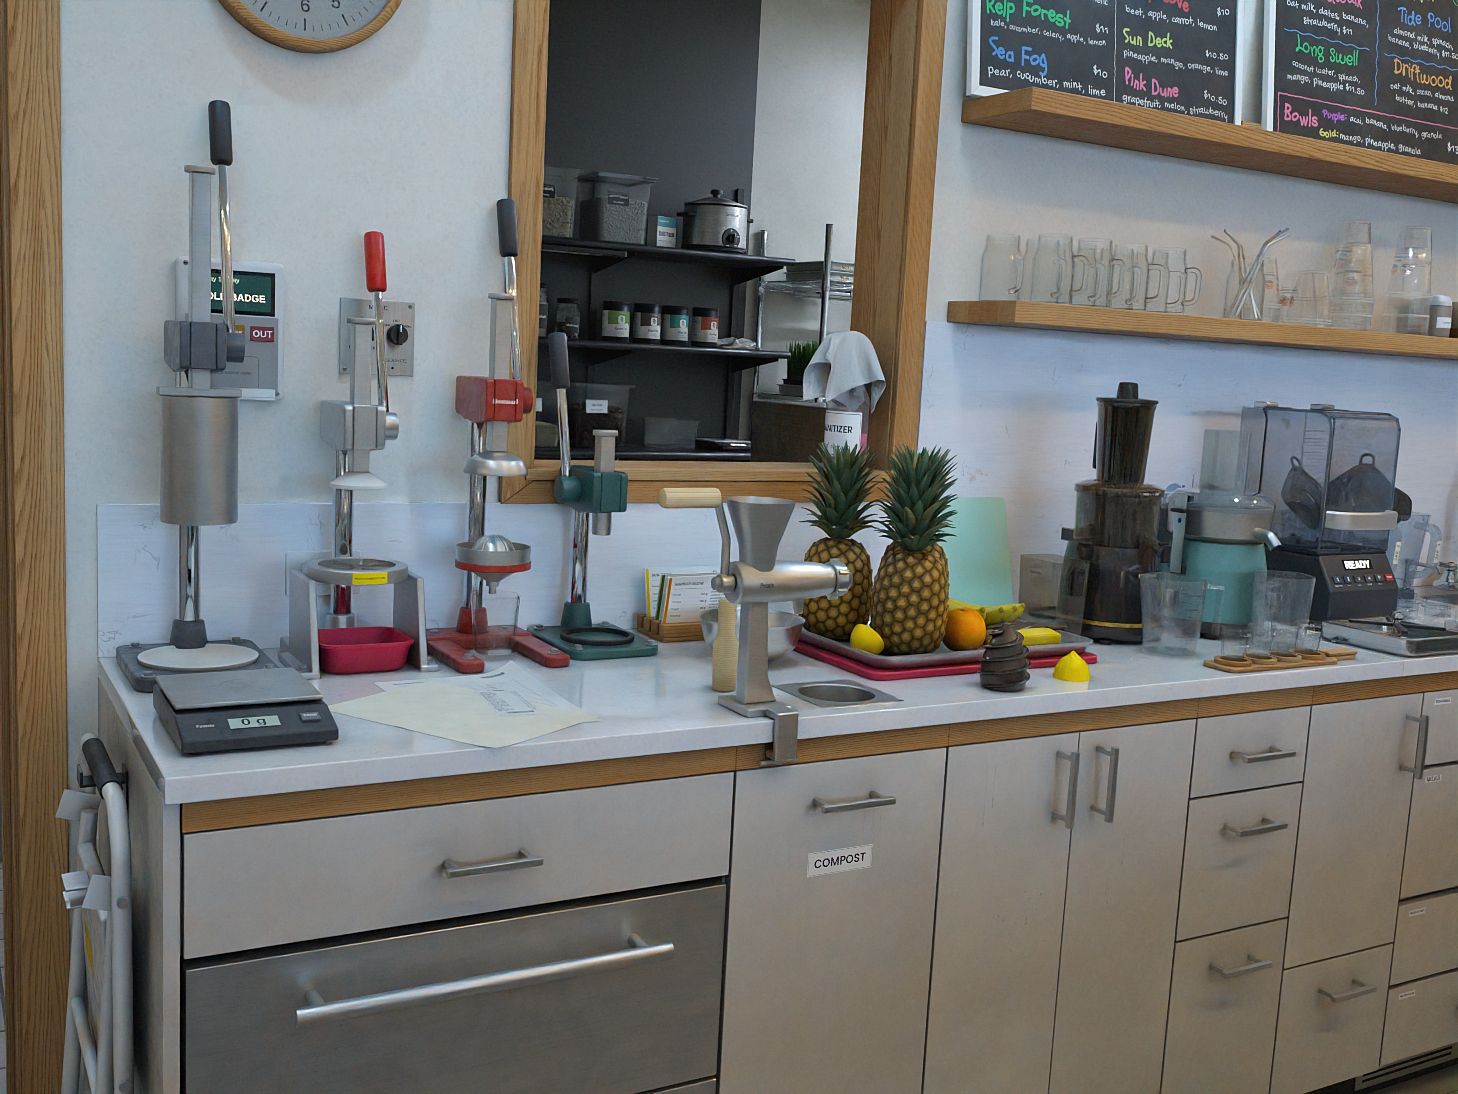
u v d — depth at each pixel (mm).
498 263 2288
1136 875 2332
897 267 2679
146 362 2048
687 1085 1945
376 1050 1710
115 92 1979
